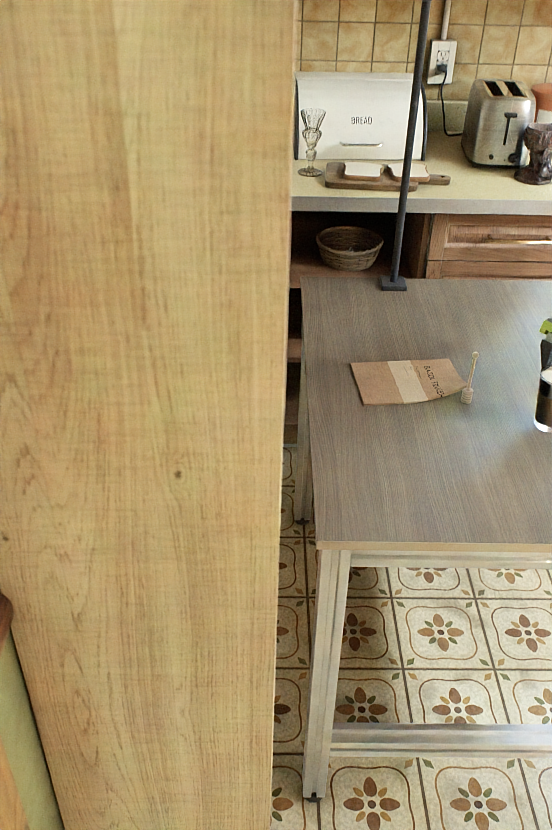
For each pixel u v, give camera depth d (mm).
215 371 719
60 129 592
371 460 1391
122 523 828
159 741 1063
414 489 1331
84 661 962
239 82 574
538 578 2233
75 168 610
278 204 628
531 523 1271
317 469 1368
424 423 1483
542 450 1424
